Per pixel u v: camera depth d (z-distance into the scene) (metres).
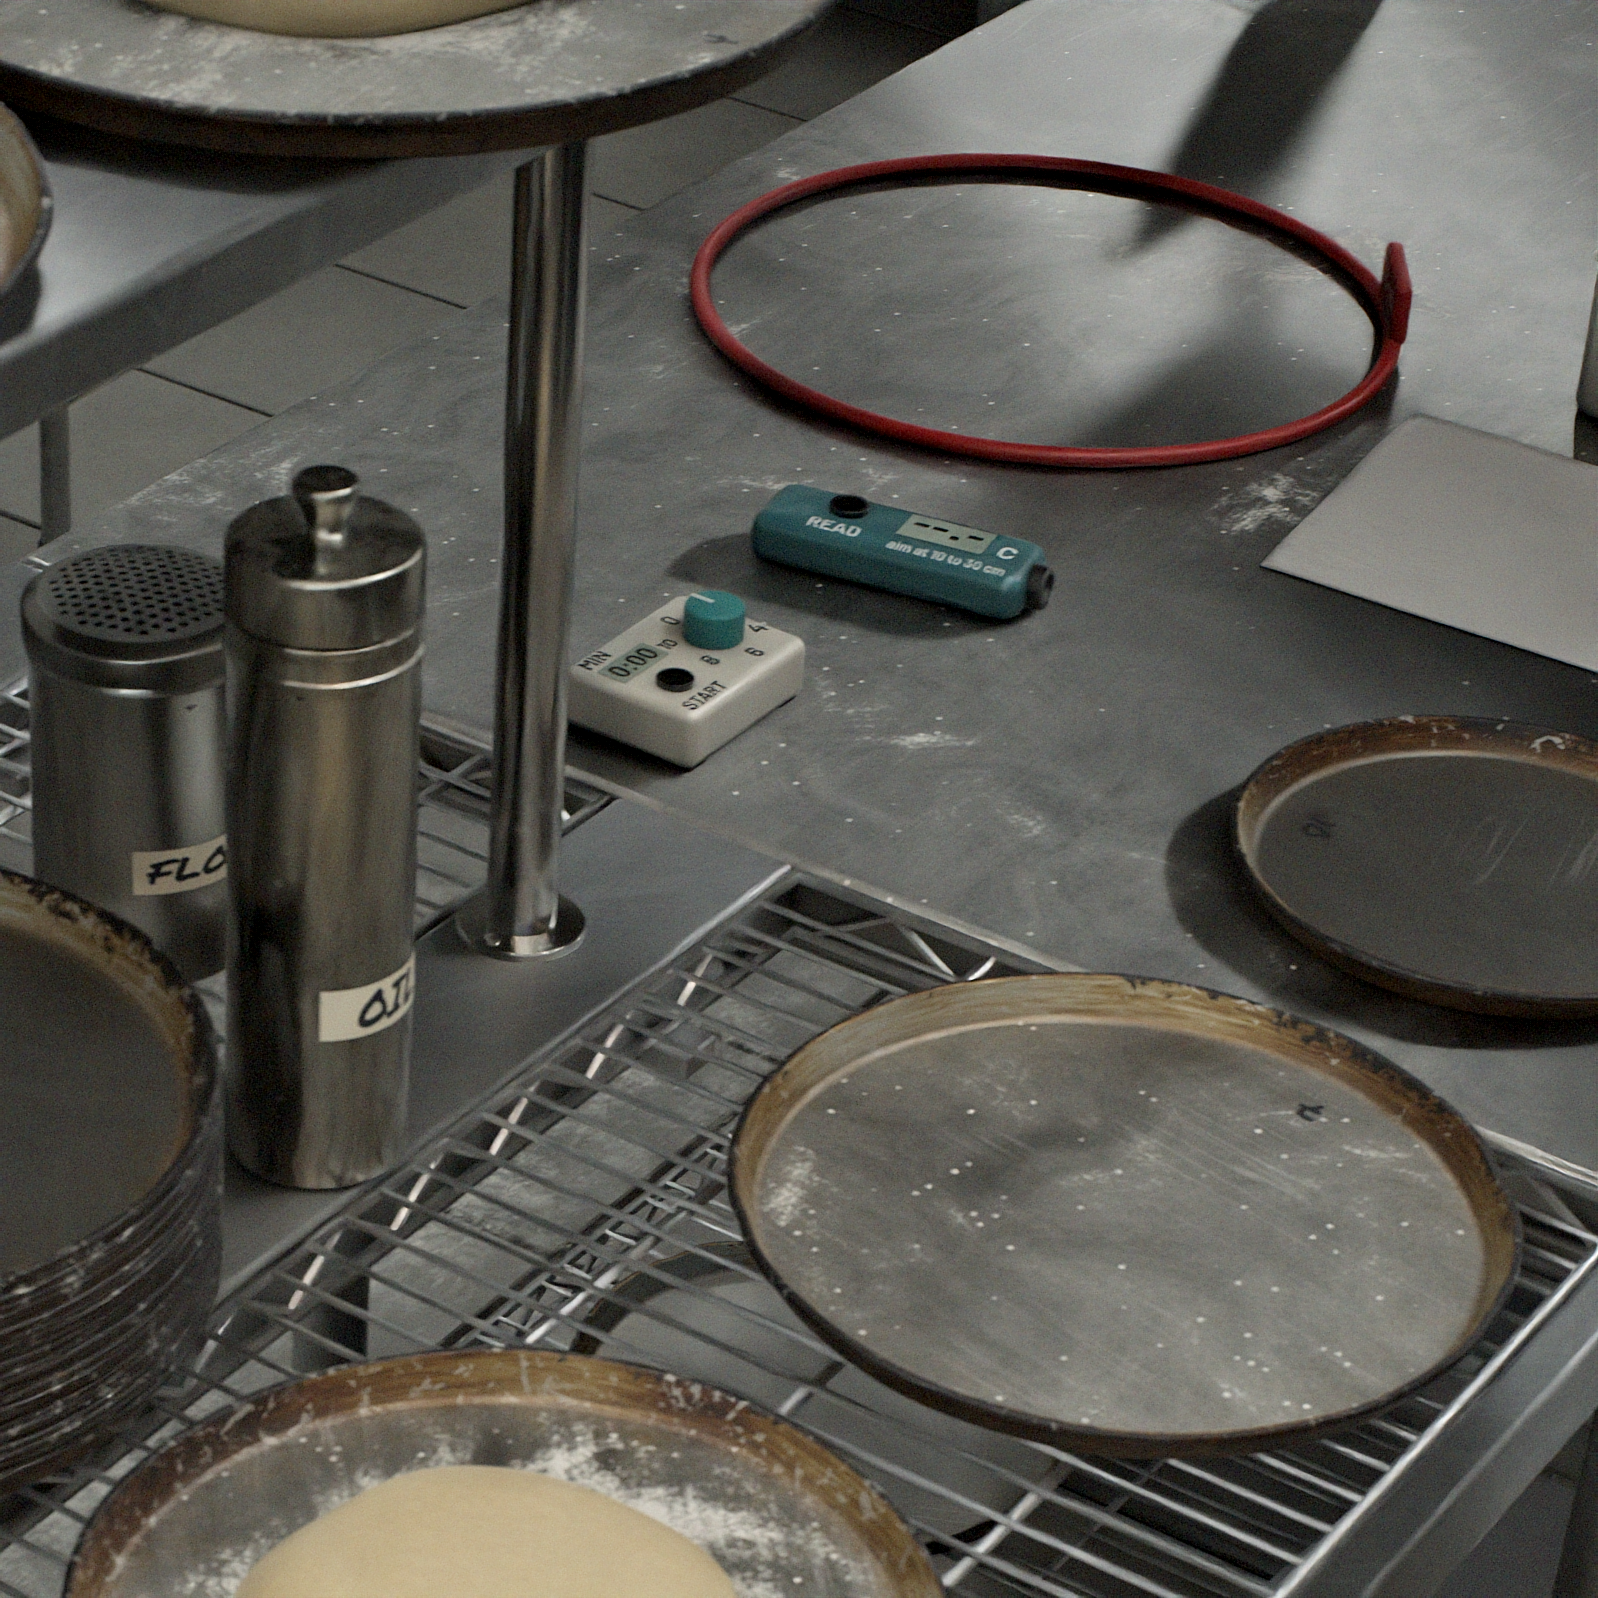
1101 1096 1.840
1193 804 2.026
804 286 2.436
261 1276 1.737
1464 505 2.255
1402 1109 1.831
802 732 2.065
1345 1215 1.781
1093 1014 1.882
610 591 2.164
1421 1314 1.732
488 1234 3.273
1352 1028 1.889
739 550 2.200
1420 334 2.414
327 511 1.629
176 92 1.626
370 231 1.604
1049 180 2.556
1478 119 2.649
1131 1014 1.881
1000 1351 1.707
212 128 1.582
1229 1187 1.793
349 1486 1.636
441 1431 1.662
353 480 1.632
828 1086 1.840
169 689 1.802
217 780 1.839
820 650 2.125
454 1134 1.814
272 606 1.629
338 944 1.712
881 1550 1.609
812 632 2.138
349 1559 1.549
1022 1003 1.879
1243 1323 1.725
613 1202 3.307
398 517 1.659
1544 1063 1.873
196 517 2.211
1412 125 2.638
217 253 1.537
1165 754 2.060
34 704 1.834
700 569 2.183
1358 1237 1.770
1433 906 1.960
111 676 1.794
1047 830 2.005
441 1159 1.814
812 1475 1.637
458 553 2.189
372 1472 1.642
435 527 2.209
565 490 1.795
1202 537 2.225
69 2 1.691
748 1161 1.786
